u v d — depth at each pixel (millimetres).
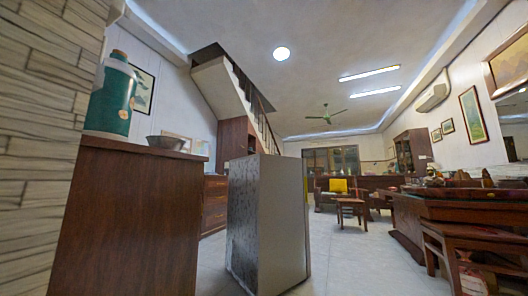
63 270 347
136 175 488
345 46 2805
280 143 8563
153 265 513
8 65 231
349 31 2522
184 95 3110
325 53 2961
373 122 6520
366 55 3008
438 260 1114
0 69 225
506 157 2064
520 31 1784
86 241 382
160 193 550
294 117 6006
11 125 230
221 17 2306
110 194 428
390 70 3420
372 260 1321
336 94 4384
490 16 2070
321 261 1304
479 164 2457
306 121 6417
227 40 2687
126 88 512
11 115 230
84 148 390
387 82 3841
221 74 3085
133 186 478
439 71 3120
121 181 453
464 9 2194
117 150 450
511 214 912
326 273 1137
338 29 2488
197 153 3297
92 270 387
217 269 1186
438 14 2261
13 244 225
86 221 384
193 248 656
